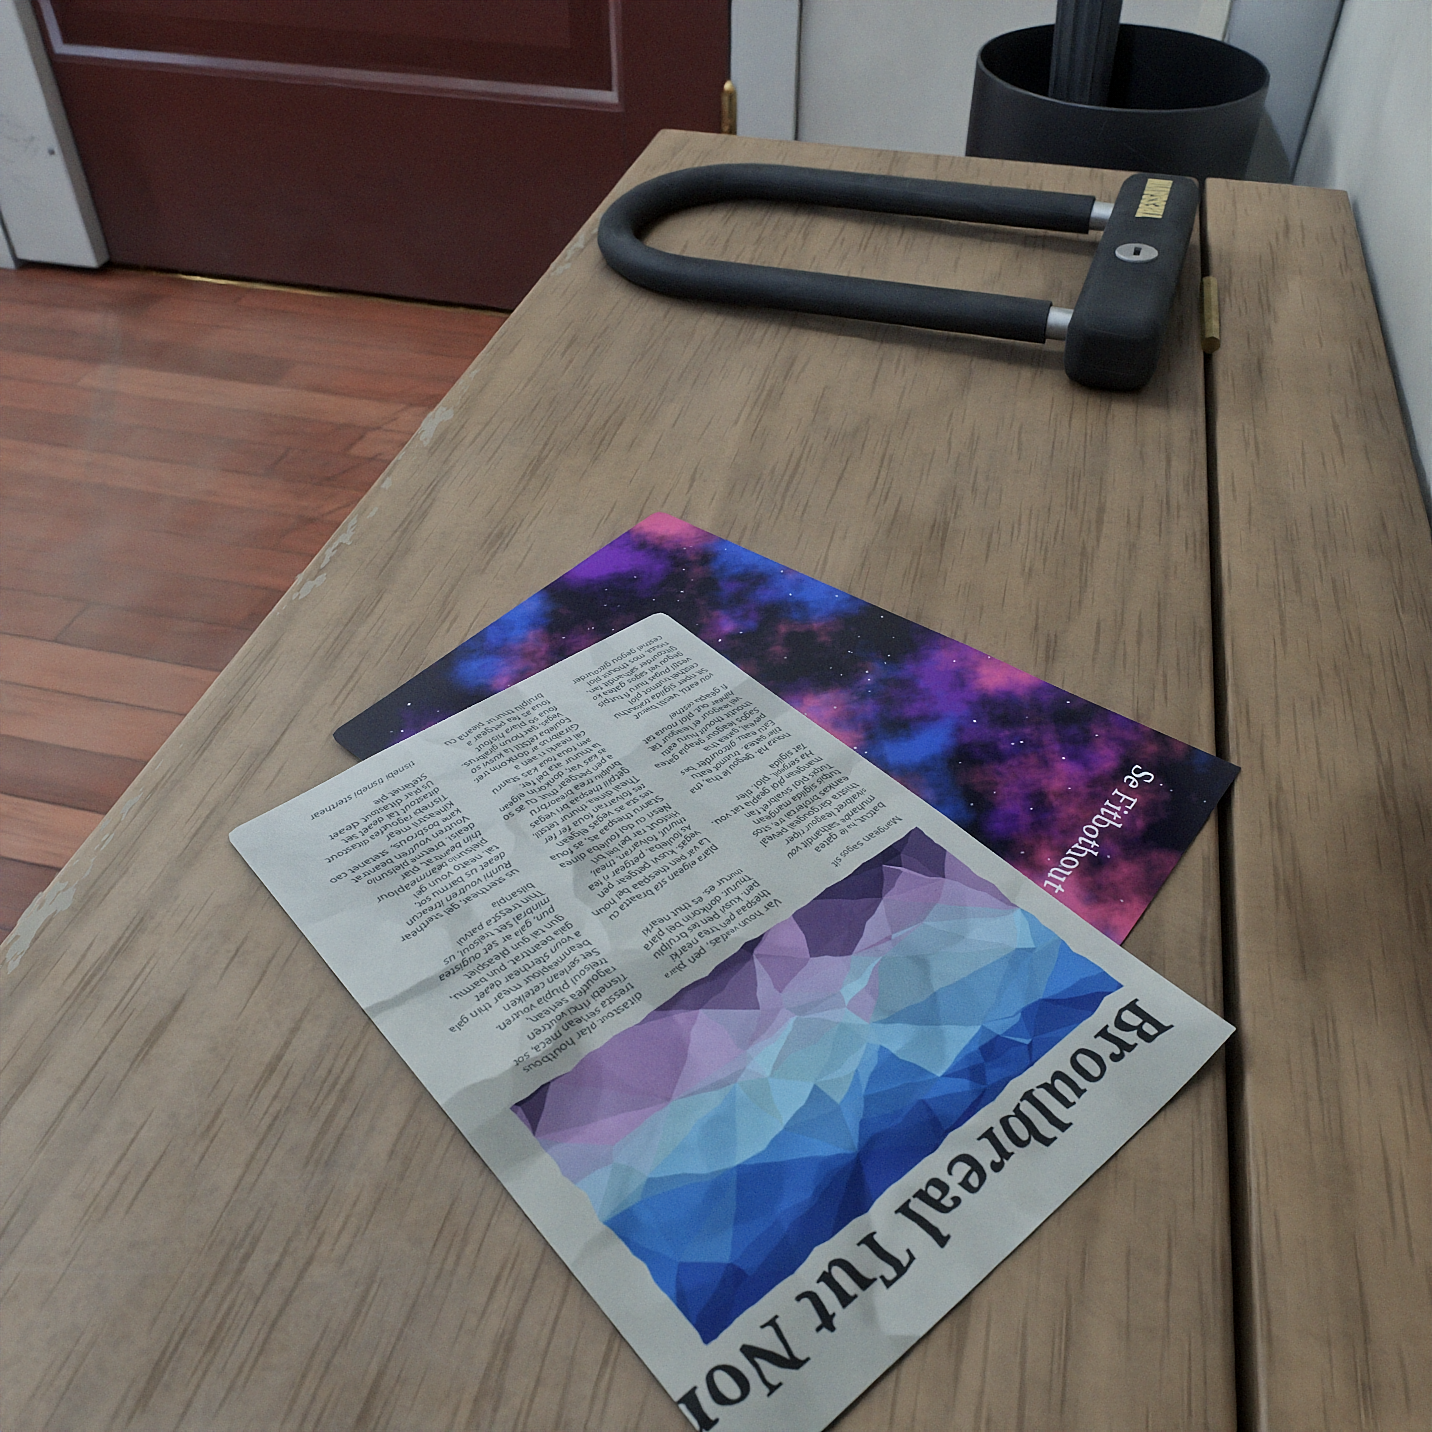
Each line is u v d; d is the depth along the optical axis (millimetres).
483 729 387
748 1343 260
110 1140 293
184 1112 298
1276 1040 313
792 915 337
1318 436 513
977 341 570
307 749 384
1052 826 362
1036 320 542
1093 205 624
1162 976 326
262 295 1609
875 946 330
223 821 363
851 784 371
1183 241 576
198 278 1640
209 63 1465
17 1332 262
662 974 324
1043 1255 275
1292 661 414
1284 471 495
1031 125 768
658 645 416
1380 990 323
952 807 366
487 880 346
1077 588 442
